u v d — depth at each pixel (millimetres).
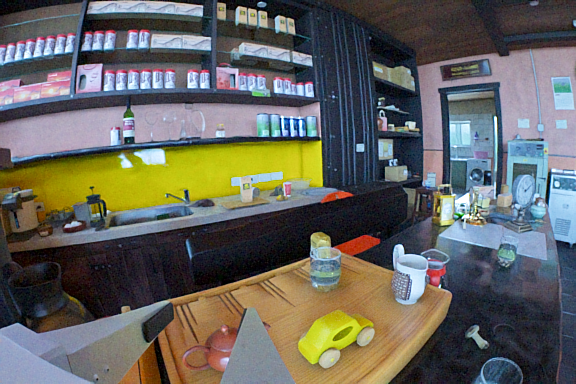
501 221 883
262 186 2141
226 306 450
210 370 276
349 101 2133
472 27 1792
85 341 51
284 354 312
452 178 5453
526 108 2018
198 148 1808
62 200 1283
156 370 286
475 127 5080
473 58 2539
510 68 2079
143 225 1174
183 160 1755
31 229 920
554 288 324
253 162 2071
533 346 215
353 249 1550
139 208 1602
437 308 356
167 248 1271
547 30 1176
